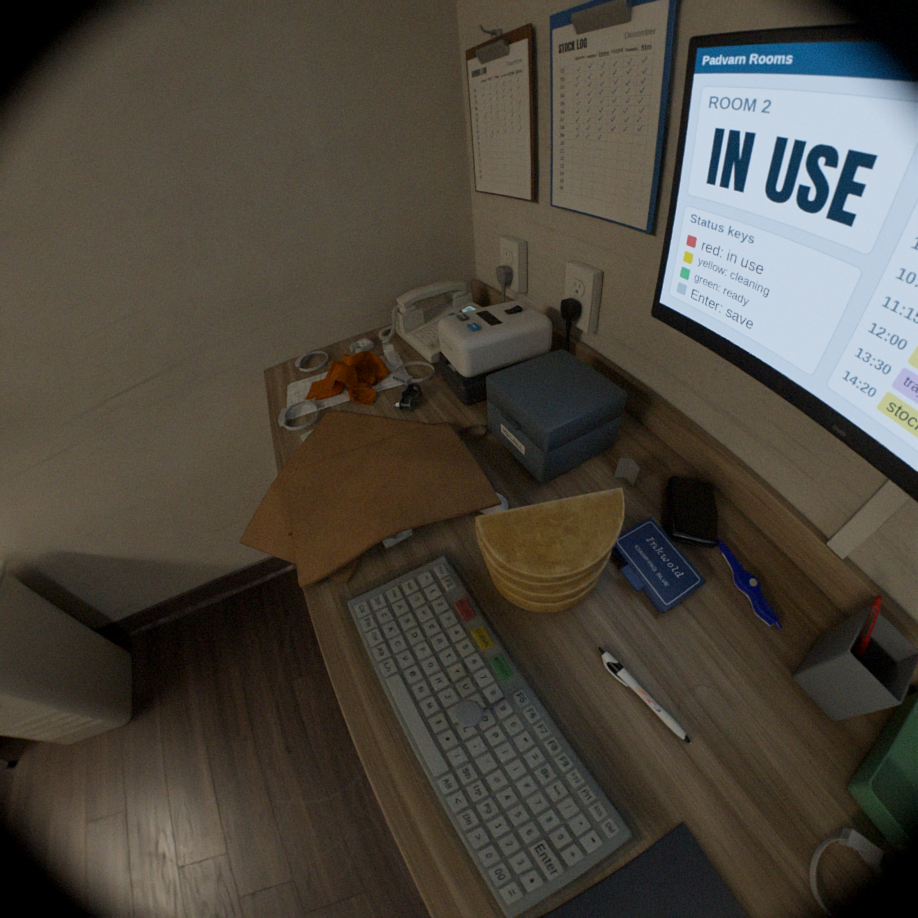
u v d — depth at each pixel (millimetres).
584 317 622
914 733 220
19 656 582
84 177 403
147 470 819
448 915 201
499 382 537
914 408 182
